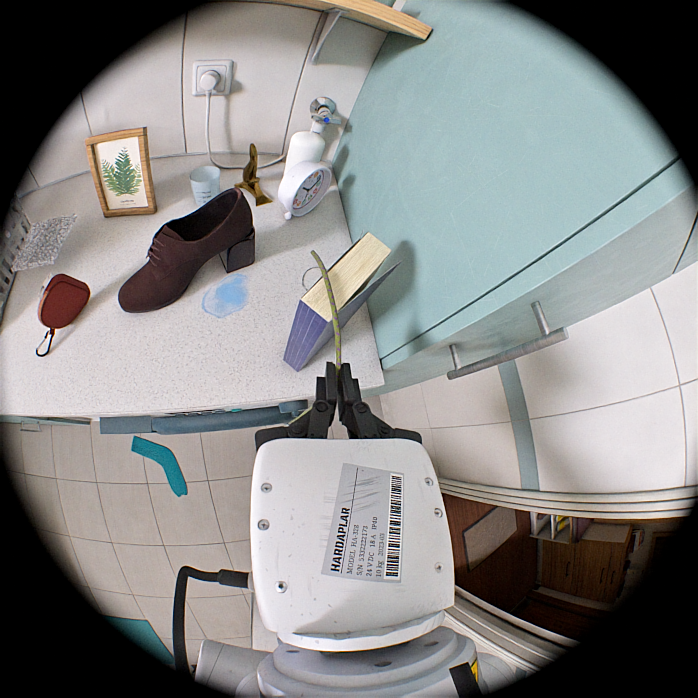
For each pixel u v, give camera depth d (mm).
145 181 254
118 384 227
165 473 810
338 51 251
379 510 92
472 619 608
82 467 602
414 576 68
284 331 346
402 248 306
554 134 98
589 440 367
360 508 92
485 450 674
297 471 104
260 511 84
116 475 688
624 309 296
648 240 85
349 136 422
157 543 652
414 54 187
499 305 185
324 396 166
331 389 162
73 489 527
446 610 734
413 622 50
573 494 372
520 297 167
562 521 1239
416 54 184
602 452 331
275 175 450
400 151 275
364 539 80
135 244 288
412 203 273
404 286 312
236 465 962
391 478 108
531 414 528
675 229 65
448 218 223
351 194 440
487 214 178
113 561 483
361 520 87
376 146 329
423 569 71
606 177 77
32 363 155
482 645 455
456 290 228
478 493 668
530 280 154
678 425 172
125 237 282
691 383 155
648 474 213
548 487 451
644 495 202
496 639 423
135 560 552
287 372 328
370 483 104
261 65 247
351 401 160
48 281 139
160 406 246
